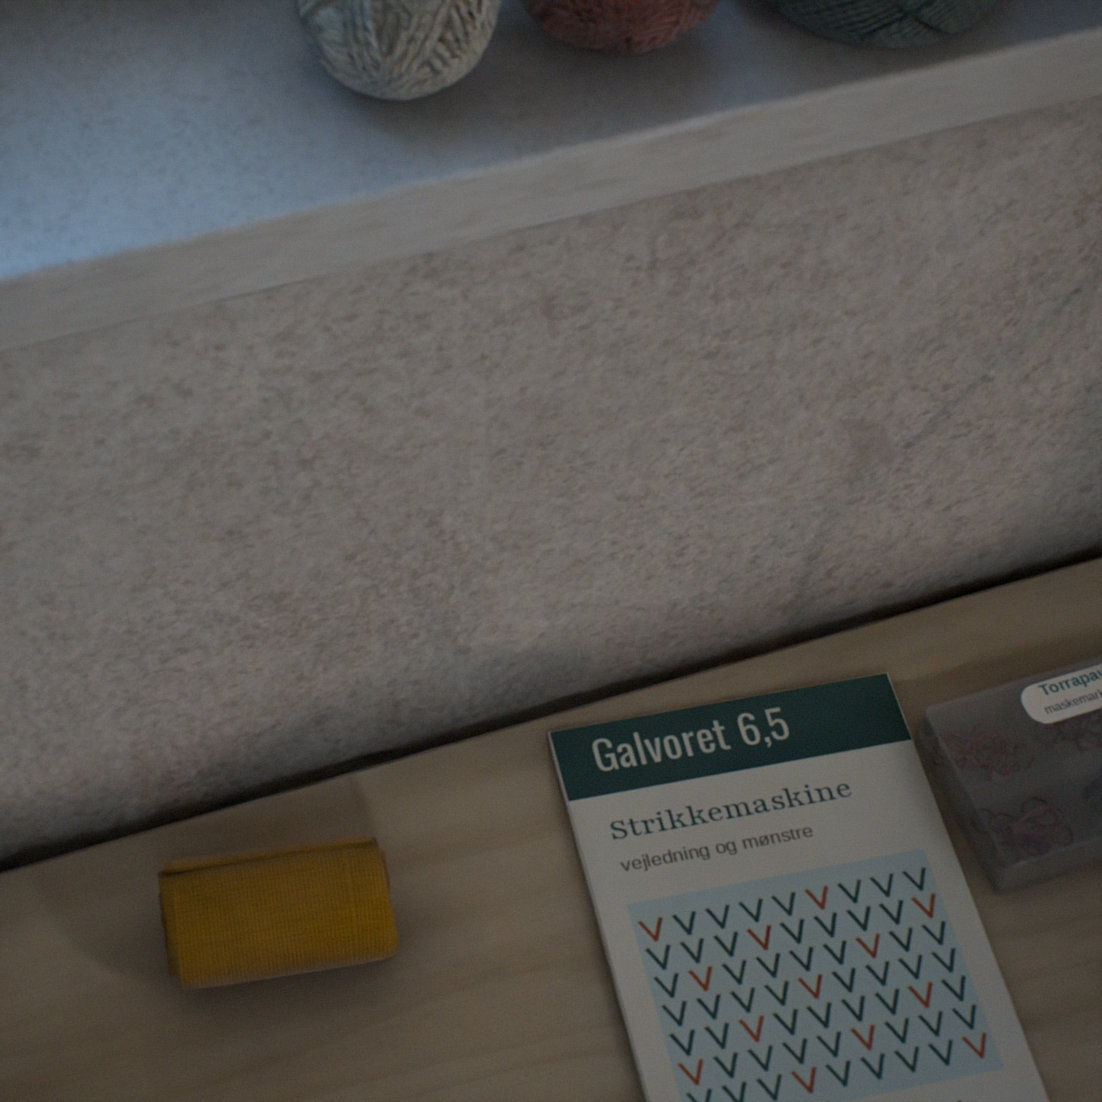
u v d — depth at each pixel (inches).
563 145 26.50
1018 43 27.84
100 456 29.60
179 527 31.32
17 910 35.25
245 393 29.62
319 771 37.64
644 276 30.56
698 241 30.38
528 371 31.30
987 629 39.02
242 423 30.07
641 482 34.32
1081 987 35.11
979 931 35.37
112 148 26.22
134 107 26.63
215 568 32.33
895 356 34.05
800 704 37.72
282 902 33.51
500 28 27.66
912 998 34.66
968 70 27.74
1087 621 39.19
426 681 36.61
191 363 28.81
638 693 38.00
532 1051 34.17
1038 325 34.72
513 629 36.29
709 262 30.81
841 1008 34.52
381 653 35.52
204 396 29.39
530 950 35.15
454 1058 34.06
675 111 26.91
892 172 30.66
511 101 26.91
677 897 35.53
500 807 36.62
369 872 33.83
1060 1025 34.72
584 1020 34.50
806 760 37.09
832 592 38.87
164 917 33.69
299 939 33.53
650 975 34.73
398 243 26.64
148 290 25.83
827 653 38.61
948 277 32.96
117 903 35.38
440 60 25.83
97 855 35.86
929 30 27.30
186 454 30.16
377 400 30.66
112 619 32.43
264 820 36.33
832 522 37.10
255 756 36.59
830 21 27.27
